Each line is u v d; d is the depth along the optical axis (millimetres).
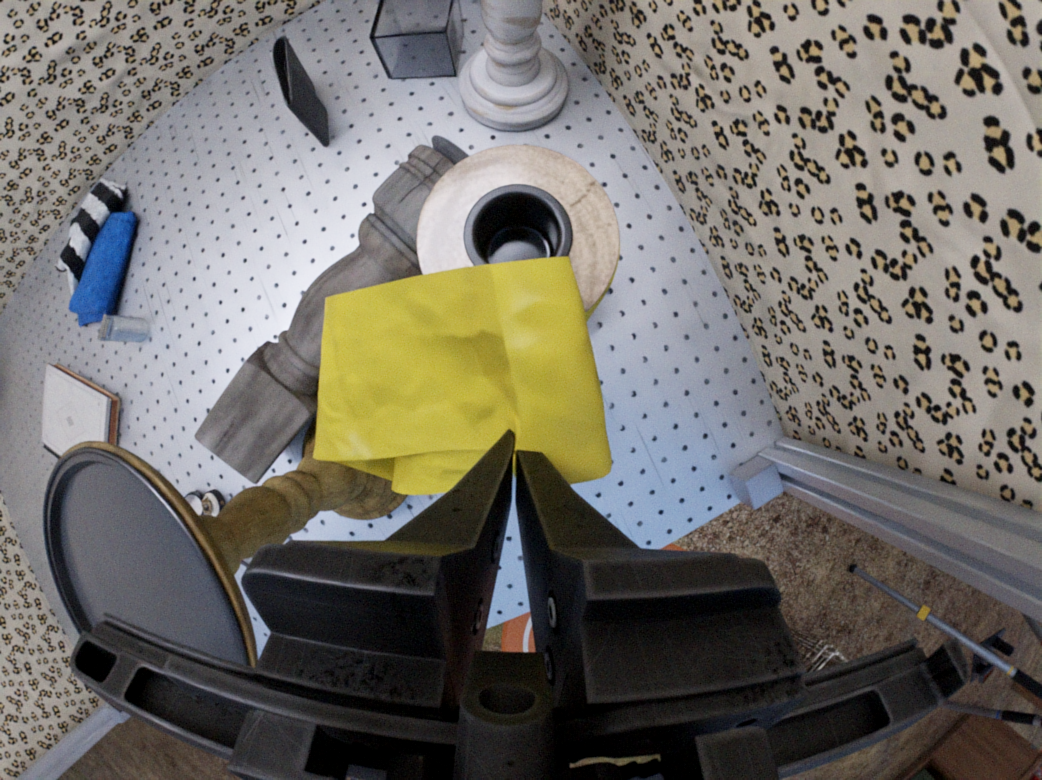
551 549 69
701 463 406
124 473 117
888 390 222
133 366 417
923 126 111
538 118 369
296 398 331
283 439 340
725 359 398
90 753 1481
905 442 219
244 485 426
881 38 102
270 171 397
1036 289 88
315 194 397
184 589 119
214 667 54
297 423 338
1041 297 87
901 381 206
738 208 300
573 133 386
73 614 118
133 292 411
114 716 432
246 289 406
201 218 402
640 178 388
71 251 347
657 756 1286
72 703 389
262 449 337
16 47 143
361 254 322
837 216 202
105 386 421
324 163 395
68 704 380
